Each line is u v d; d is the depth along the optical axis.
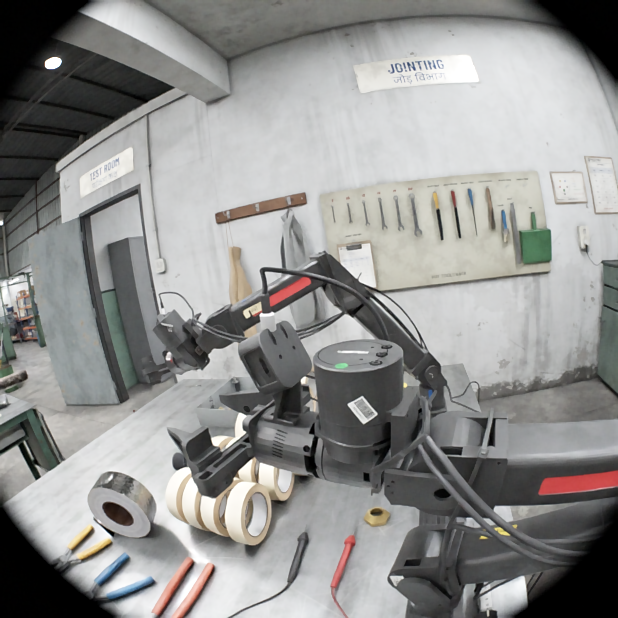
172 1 1.245
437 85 1.897
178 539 0.441
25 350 7.651
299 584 0.343
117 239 3.786
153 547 0.412
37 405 3.197
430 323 2.256
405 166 2.091
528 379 2.132
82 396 3.179
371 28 1.895
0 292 6.273
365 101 2.055
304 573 0.365
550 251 1.876
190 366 0.600
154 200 2.617
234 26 1.739
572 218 1.827
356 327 2.394
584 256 1.849
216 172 2.428
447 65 1.832
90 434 2.488
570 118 1.649
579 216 1.806
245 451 0.262
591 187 1.718
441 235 2.065
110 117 7.198
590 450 0.146
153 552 0.399
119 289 3.684
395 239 2.178
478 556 0.198
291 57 2.096
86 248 2.994
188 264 2.640
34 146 6.662
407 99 1.979
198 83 1.947
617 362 1.576
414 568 0.215
